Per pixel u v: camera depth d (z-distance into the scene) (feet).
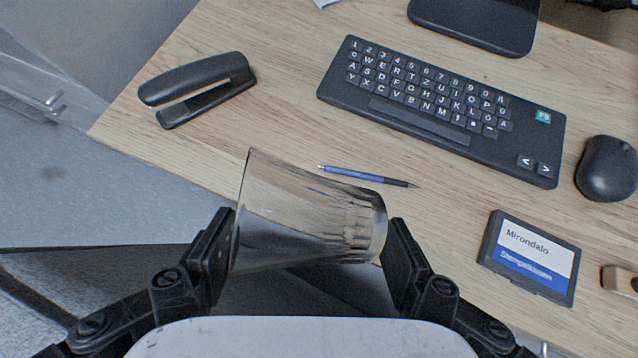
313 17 1.392
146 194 3.417
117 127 1.124
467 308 0.321
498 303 0.976
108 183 3.437
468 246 1.039
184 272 0.299
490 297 0.981
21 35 0.901
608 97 1.323
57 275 0.526
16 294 0.450
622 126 1.270
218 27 1.334
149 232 3.265
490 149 1.132
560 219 1.097
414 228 1.051
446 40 1.390
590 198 1.108
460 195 1.108
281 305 1.011
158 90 0.974
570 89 1.327
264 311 0.882
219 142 1.127
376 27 1.393
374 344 0.223
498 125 1.163
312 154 1.132
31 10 0.900
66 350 0.239
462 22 1.371
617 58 1.414
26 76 1.525
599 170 1.068
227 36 1.318
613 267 0.987
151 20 1.315
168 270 0.305
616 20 1.511
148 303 0.278
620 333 0.965
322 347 0.215
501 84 1.313
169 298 0.268
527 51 1.332
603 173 1.059
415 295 0.342
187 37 1.303
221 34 1.320
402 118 1.146
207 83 1.048
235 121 1.164
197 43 1.294
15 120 3.655
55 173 3.442
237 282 1.020
